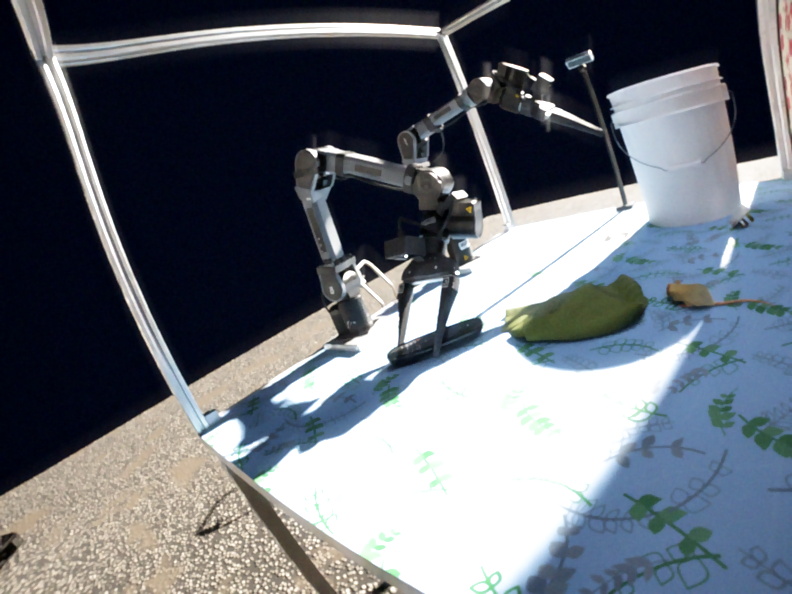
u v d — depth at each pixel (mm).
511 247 1312
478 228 760
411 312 1040
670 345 469
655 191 890
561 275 882
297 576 1383
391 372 734
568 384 492
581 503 312
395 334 925
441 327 708
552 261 1004
